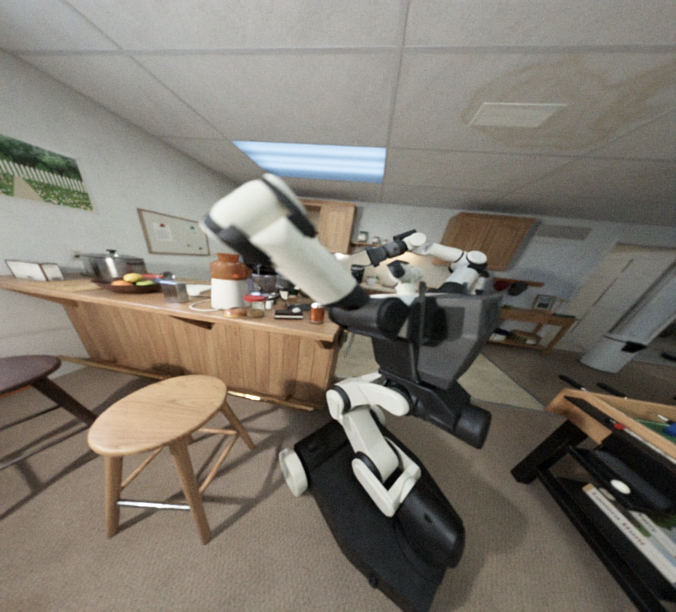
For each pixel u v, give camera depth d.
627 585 0.547
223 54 0.760
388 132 1.102
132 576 0.553
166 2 0.615
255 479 0.820
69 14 0.681
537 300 2.581
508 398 1.564
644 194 1.473
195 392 0.627
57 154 1.052
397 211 2.435
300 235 0.235
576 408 0.758
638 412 0.734
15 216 0.977
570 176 1.343
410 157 1.333
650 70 0.650
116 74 0.916
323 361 1.049
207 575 0.569
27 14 0.697
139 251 1.523
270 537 0.659
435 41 0.638
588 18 0.542
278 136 1.263
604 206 1.770
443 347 0.384
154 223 1.567
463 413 0.439
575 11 0.531
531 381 1.867
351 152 1.354
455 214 2.350
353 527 0.615
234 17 0.634
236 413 1.134
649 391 1.933
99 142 1.188
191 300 0.910
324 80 0.824
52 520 0.641
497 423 1.285
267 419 1.117
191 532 0.650
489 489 0.883
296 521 0.705
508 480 0.932
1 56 0.853
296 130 1.181
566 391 0.749
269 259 0.246
